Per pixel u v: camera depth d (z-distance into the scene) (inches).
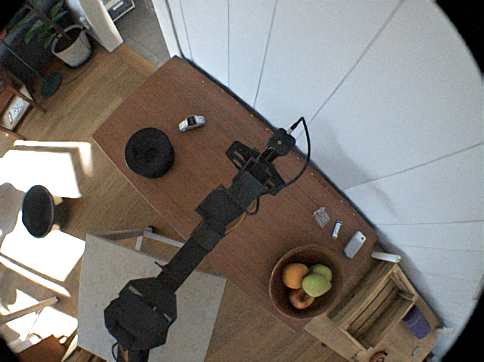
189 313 26.87
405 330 26.49
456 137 8.89
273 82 20.75
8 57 42.83
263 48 17.43
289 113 23.27
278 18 13.28
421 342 25.89
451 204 12.42
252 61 20.22
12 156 59.09
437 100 8.64
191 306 27.00
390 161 16.15
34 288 53.45
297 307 22.92
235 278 25.79
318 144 23.72
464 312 17.59
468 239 12.16
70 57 56.41
